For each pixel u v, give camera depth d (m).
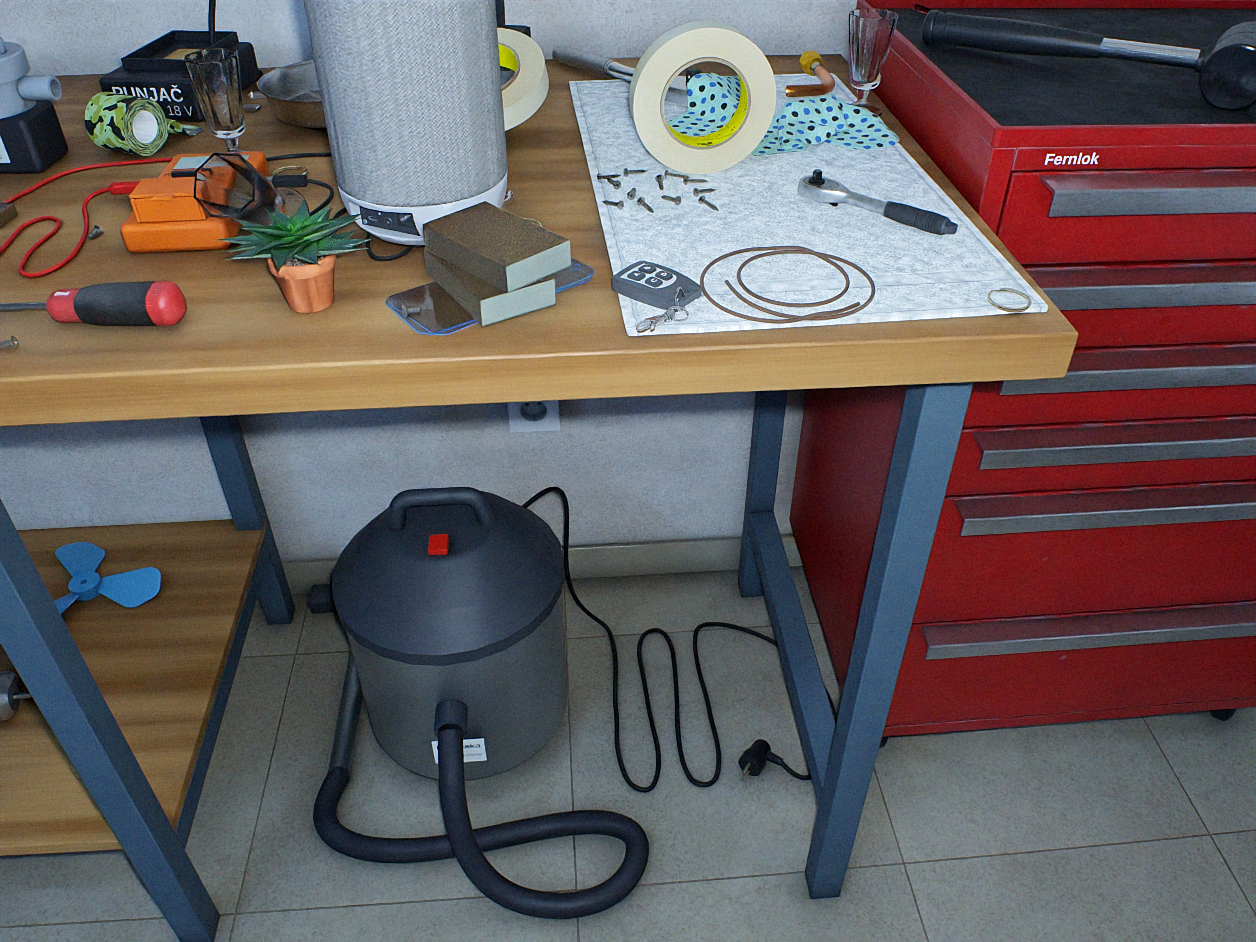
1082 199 0.842
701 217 0.843
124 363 0.668
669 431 1.601
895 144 0.984
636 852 1.325
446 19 0.688
